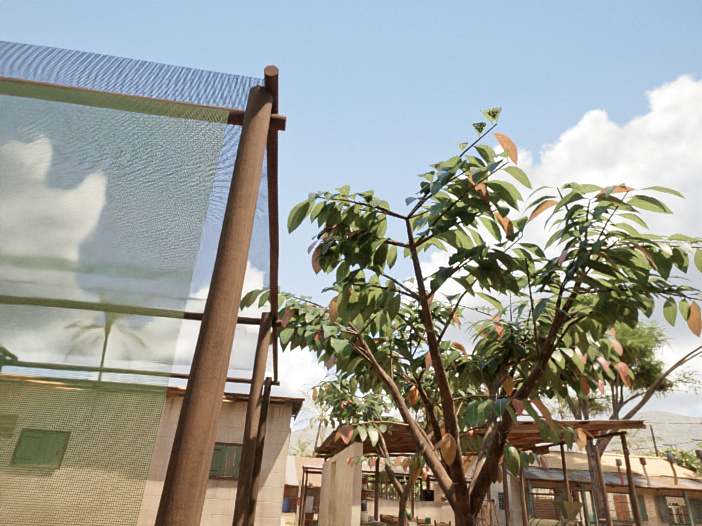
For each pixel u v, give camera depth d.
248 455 2.719
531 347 3.968
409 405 5.625
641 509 18.778
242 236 1.170
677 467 21.195
